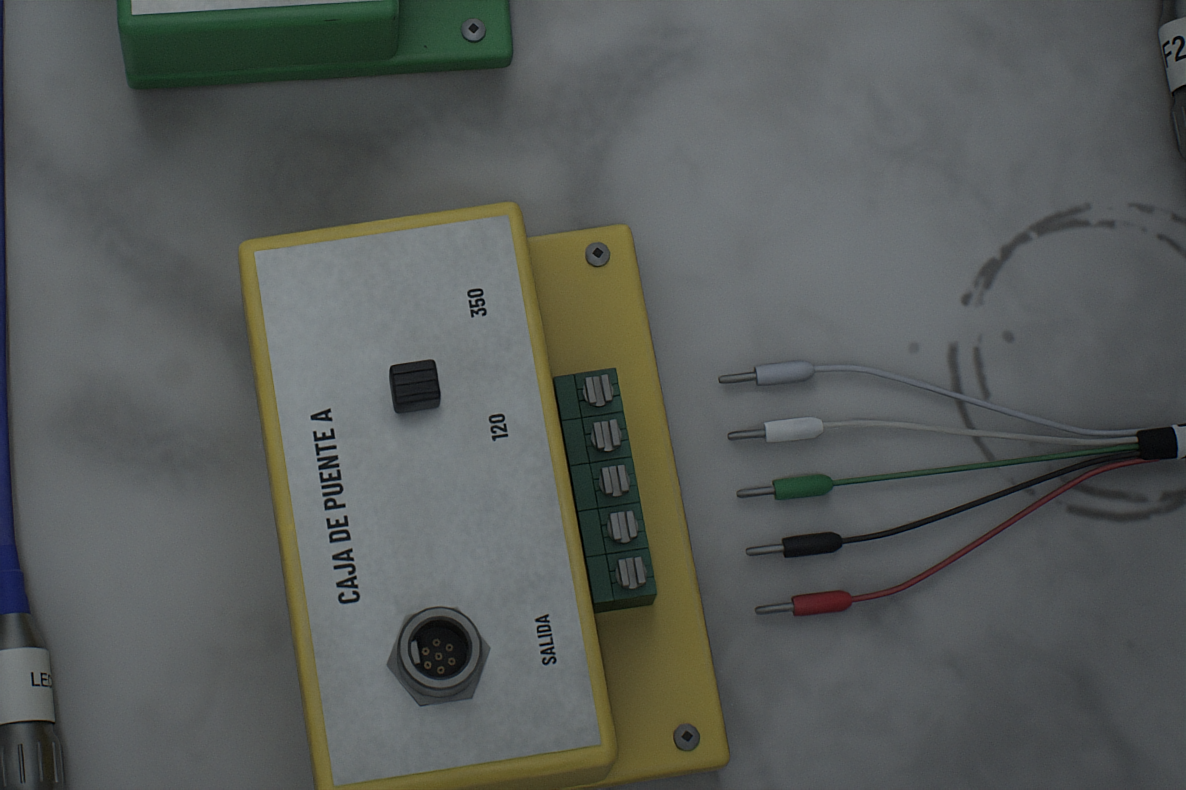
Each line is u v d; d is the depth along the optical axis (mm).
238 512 744
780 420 749
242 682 732
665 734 717
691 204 769
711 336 759
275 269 718
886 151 774
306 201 768
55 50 779
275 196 768
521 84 778
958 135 775
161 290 761
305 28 741
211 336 757
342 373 711
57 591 738
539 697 689
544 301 748
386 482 703
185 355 756
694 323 760
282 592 738
